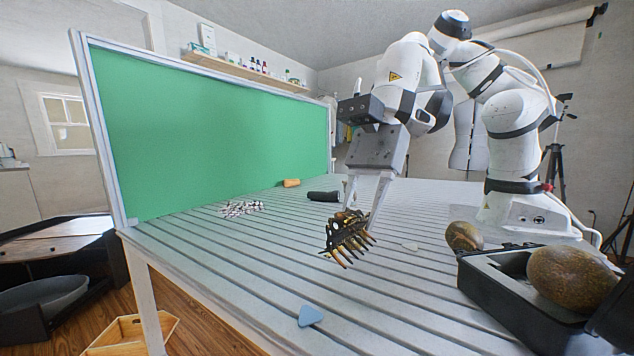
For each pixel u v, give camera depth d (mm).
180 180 880
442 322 311
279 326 312
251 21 1894
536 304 262
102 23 1865
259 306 352
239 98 1087
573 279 226
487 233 569
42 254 1234
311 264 471
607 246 1785
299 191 1215
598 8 1674
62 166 3170
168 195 847
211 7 1690
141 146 761
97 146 647
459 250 392
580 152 1860
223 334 1156
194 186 931
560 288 231
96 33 2022
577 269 226
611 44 1668
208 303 427
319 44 2365
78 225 1626
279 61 2590
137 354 982
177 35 1678
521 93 504
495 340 281
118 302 1419
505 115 516
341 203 946
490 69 599
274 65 2530
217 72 947
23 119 2855
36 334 1090
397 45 401
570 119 1860
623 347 188
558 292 234
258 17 1838
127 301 1426
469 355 262
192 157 914
